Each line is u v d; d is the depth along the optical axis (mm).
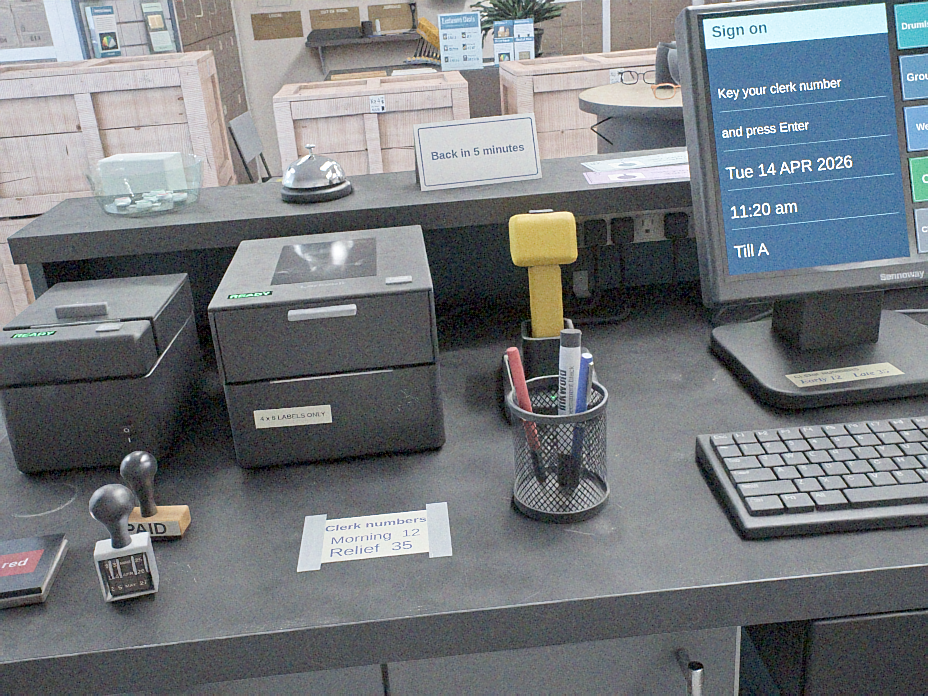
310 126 3767
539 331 957
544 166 1211
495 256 1279
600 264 1295
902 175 873
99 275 1248
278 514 810
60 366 864
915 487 744
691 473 825
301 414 864
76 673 663
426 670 725
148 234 1051
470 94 4936
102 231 1046
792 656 740
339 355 846
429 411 875
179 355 978
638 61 3877
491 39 6586
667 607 681
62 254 1052
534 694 742
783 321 1036
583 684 742
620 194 1075
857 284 870
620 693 748
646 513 771
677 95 2503
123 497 680
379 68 5395
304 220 1058
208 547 770
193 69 3693
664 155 1217
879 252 871
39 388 871
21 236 1045
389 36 6244
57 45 4260
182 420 971
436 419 880
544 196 1069
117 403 880
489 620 673
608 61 3939
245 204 1123
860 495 739
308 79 6593
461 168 1129
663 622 685
